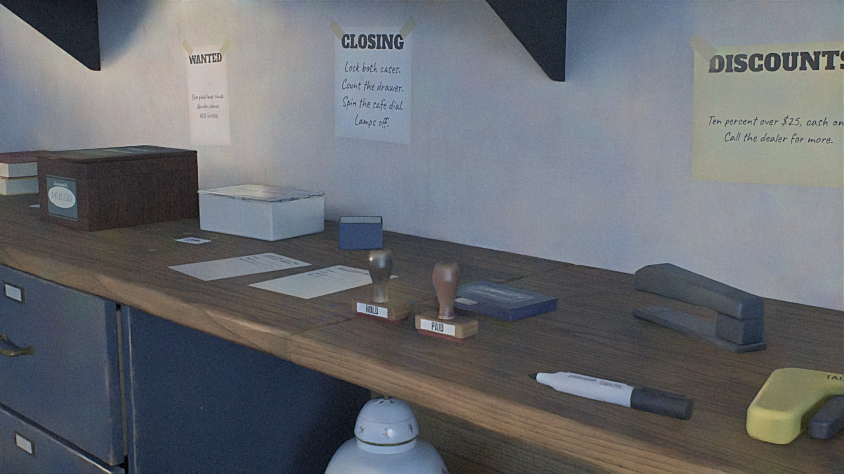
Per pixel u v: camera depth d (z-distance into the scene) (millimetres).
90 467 1300
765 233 1091
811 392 708
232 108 1762
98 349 1242
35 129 2322
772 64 1061
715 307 902
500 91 1329
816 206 1048
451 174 1410
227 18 1739
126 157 1515
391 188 1500
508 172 1336
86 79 2121
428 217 1453
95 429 1276
